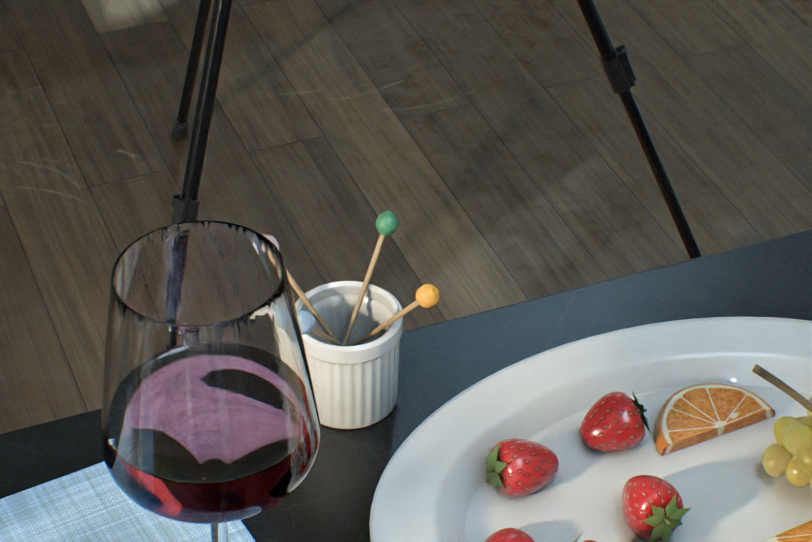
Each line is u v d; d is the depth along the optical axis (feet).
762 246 3.980
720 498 3.362
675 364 3.592
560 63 10.298
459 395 3.482
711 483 3.391
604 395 3.458
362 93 10.051
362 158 9.577
